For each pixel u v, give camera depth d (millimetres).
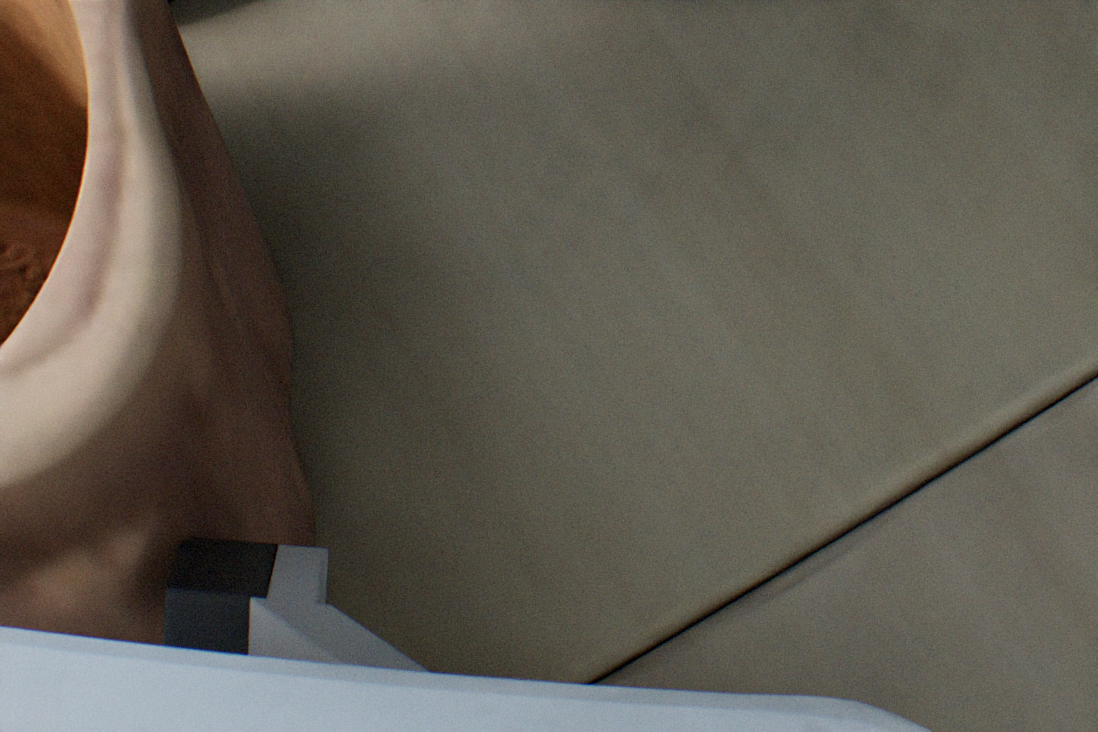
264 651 196
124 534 197
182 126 213
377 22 302
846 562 272
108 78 189
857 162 298
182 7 300
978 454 282
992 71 307
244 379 220
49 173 261
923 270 292
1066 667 268
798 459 278
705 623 267
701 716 165
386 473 272
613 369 281
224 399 209
